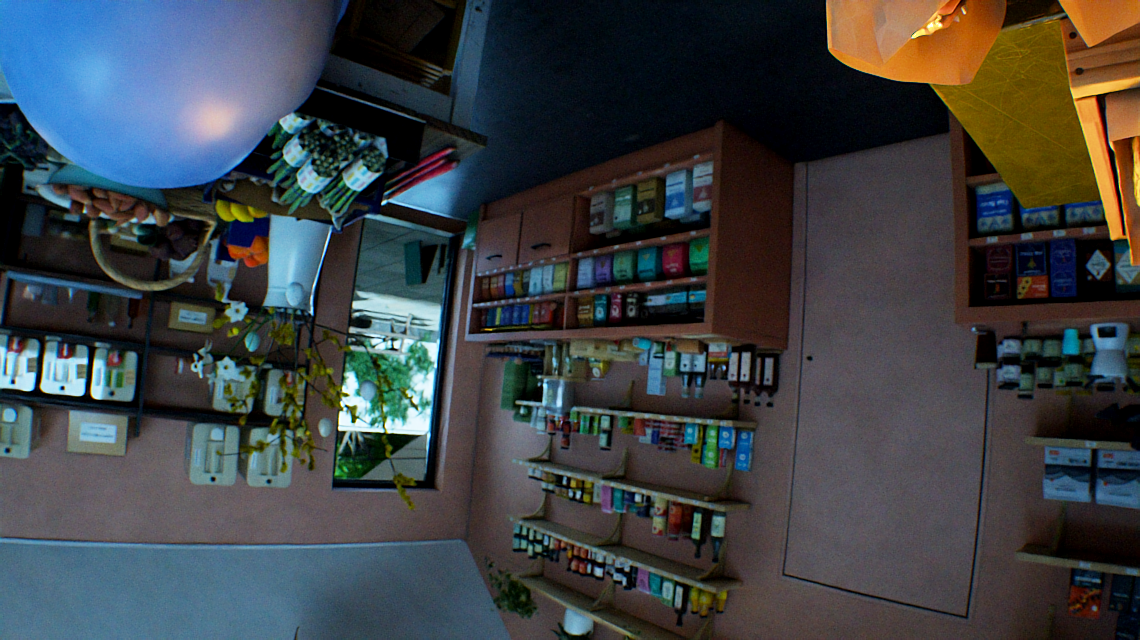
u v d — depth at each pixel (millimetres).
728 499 3064
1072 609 1683
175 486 3543
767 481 2927
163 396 3521
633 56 2211
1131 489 1611
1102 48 250
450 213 4515
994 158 446
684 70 2275
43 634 2564
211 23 559
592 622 3570
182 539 3548
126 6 500
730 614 2961
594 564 3526
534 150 3213
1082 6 236
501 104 2697
